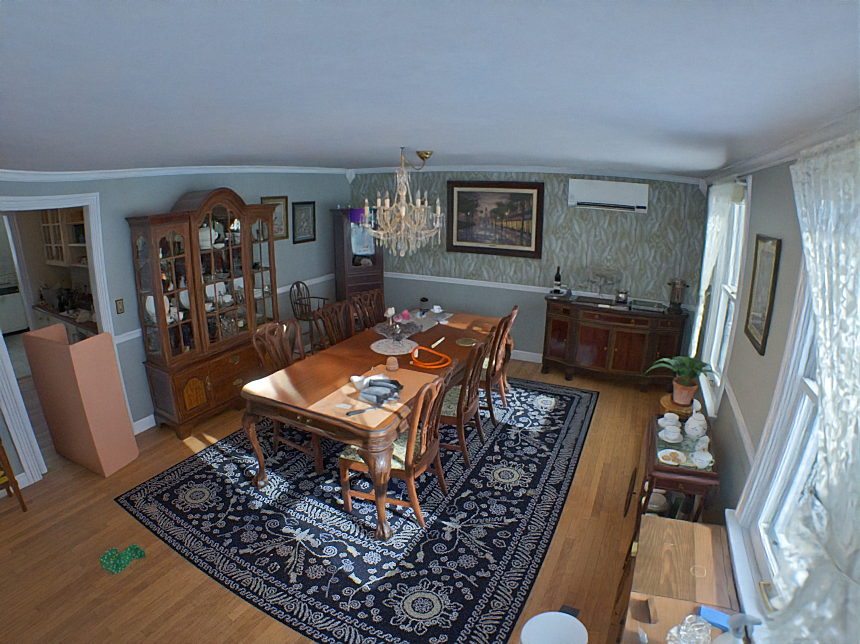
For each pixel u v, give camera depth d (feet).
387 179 18.775
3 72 2.644
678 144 6.812
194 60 2.815
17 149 5.337
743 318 7.573
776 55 2.297
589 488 9.838
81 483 8.757
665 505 7.564
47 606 5.717
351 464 8.726
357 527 8.627
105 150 6.348
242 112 5.130
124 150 6.734
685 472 6.263
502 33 2.675
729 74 2.765
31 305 14.318
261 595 6.582
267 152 10.331
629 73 3.264
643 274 15.247
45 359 8.701
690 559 4.924
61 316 12.744
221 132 6.515
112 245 10.167
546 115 5.718
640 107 4.506
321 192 17.994
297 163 14.560
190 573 6.800
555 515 8.954
